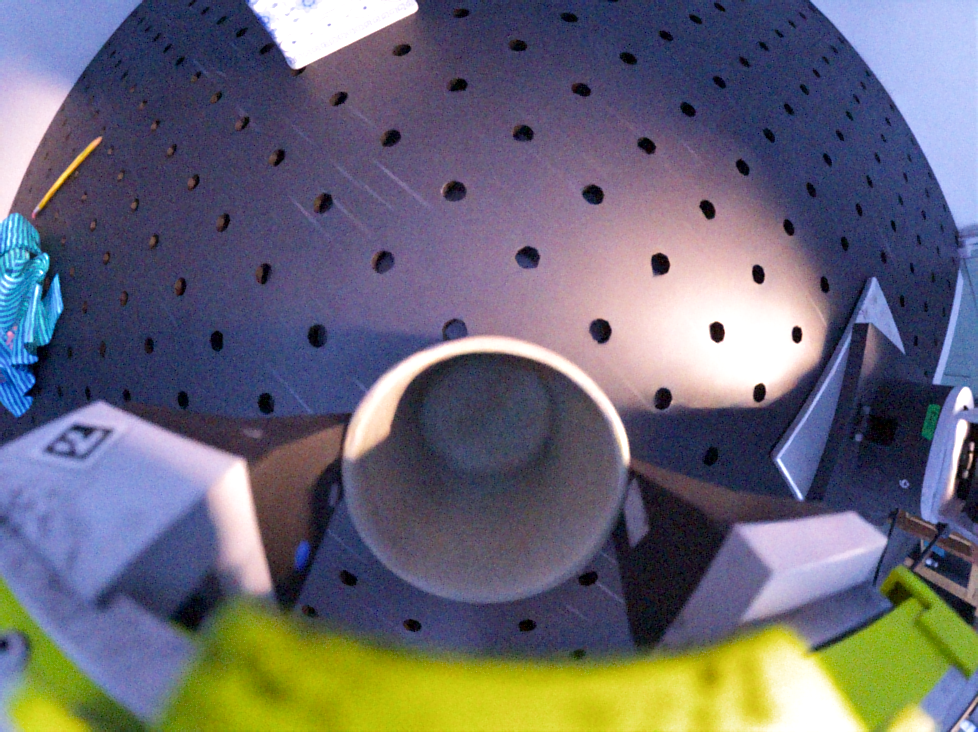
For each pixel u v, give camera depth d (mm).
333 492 71
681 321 176
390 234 168
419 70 162
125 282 161
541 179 169
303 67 162
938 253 186
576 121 167
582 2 161
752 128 170
